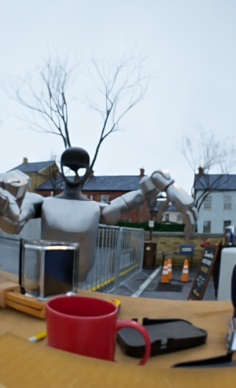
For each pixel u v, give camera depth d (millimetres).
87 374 99
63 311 260
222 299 2022
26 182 544
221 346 280
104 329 205
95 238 797
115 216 838
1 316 354
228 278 2014
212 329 356
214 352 264
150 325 366
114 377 98
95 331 199
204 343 298
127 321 225
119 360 260
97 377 97
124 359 263
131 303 549
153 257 6512
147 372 104
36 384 81
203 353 267
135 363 252
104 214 831
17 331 309
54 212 772
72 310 267
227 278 2027
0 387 69
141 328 219
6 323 329
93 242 789
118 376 99
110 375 100
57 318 201
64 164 843
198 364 218
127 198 861
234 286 371
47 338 209
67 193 833
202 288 2499
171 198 677
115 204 847
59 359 112
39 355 113
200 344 295
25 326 336
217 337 317
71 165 862
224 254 2140
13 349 112
